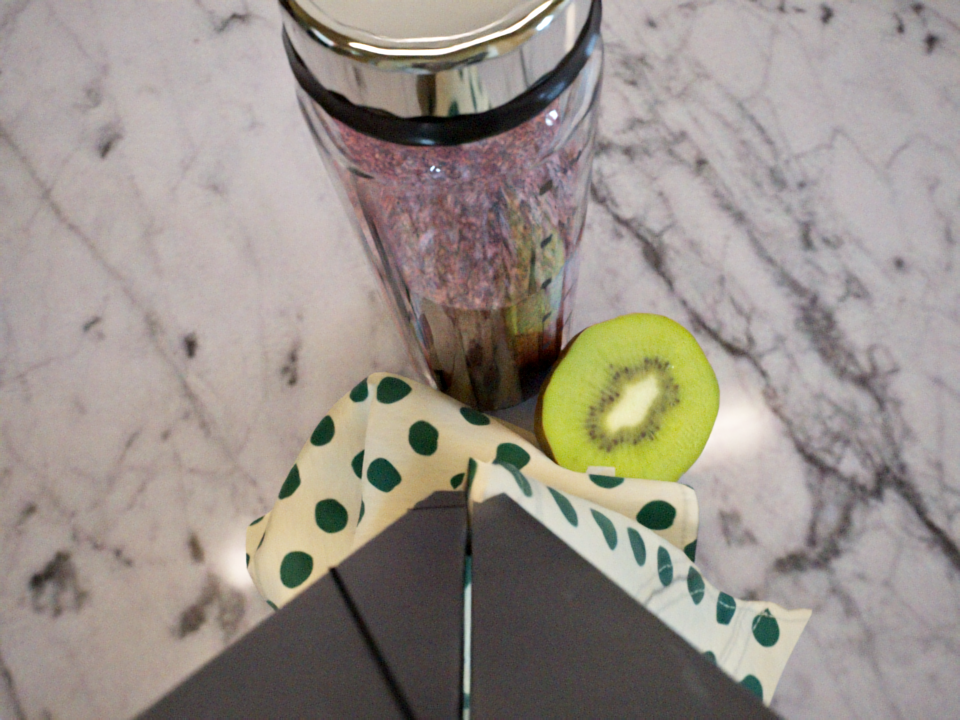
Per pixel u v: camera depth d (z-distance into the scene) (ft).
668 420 0.785
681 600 0.689
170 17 1.133
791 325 0.913
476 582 0.267
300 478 0.821
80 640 0.848
